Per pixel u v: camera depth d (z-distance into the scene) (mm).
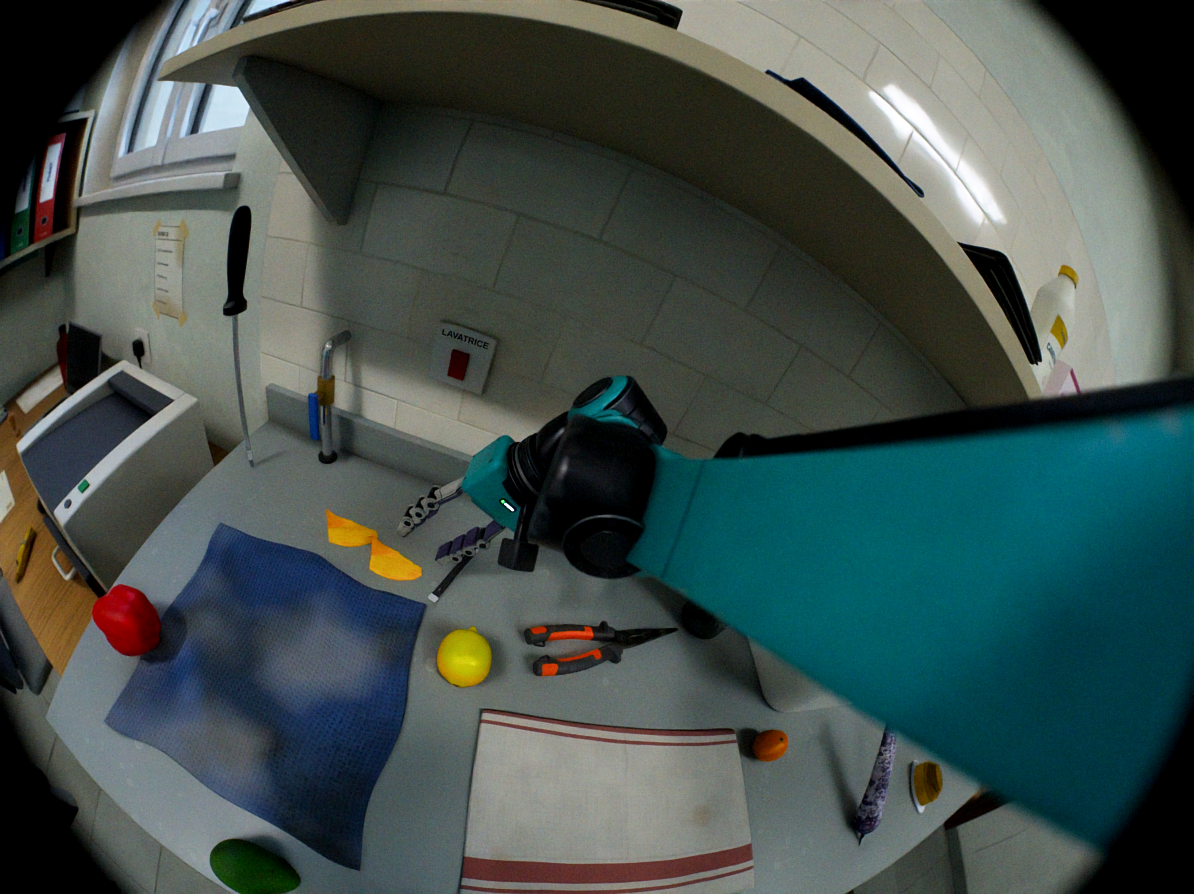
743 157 193
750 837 275
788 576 75
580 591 526
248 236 234
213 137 229
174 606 211
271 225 323
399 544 456
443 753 279
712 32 207
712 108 139
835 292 398
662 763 346
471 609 432
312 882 104
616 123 224
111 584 191
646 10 103
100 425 221
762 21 183
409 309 426
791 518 82
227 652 227
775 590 78
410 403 507
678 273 403
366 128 258
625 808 288
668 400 503
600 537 184
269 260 354
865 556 56
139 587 188
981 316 160
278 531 371
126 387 277
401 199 338
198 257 315
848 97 231
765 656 503
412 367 474
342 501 461
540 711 361
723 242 377
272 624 284
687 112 158
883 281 272
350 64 127
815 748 414
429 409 513
